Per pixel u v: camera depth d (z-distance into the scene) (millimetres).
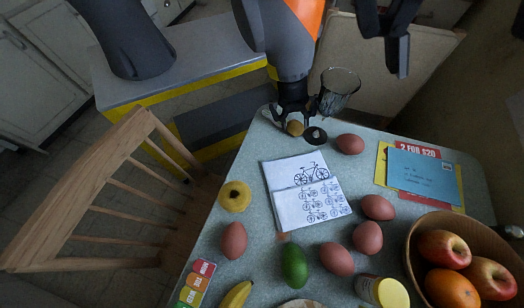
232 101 1211
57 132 1420
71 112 1407
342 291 391
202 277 378
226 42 776
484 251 395
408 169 520
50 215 345
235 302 354
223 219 456
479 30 750
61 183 361
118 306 959
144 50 611
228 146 1180
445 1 802
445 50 593
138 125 467
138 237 1113
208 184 804
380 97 773
